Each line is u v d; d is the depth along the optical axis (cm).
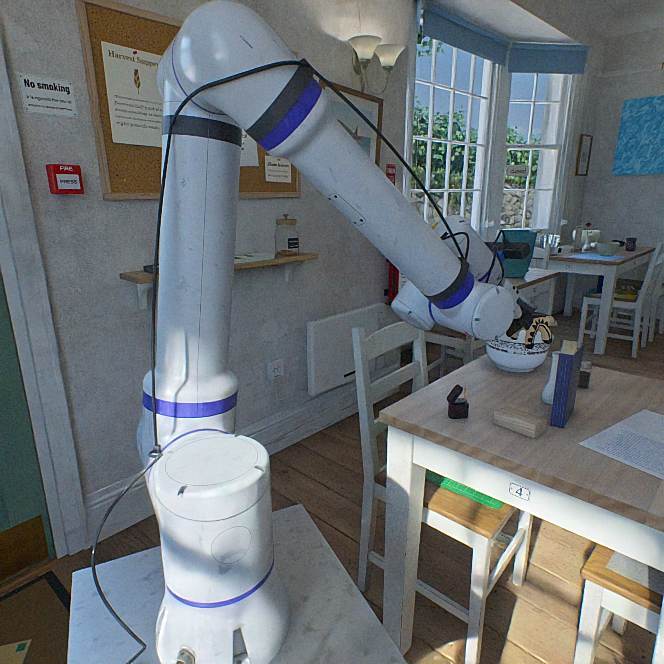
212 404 77.4
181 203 70.8
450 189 415.1
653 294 408.5
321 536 93.1
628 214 491.3
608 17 449.4
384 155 265.2
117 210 167.2
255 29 56.2
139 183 169.8
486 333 84.1
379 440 255.4
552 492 95.3
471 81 408.3
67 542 174.9
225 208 73.2
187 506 60.1
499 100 433.3
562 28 397.8
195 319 74.7
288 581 82.5
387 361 305.1
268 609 69.3
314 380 246.7
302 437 256.2
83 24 148.3
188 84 61.9
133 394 184.2
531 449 101.3
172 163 70.1
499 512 127.4
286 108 59.8
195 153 69.2
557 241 401.4
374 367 283.1
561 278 513.6
